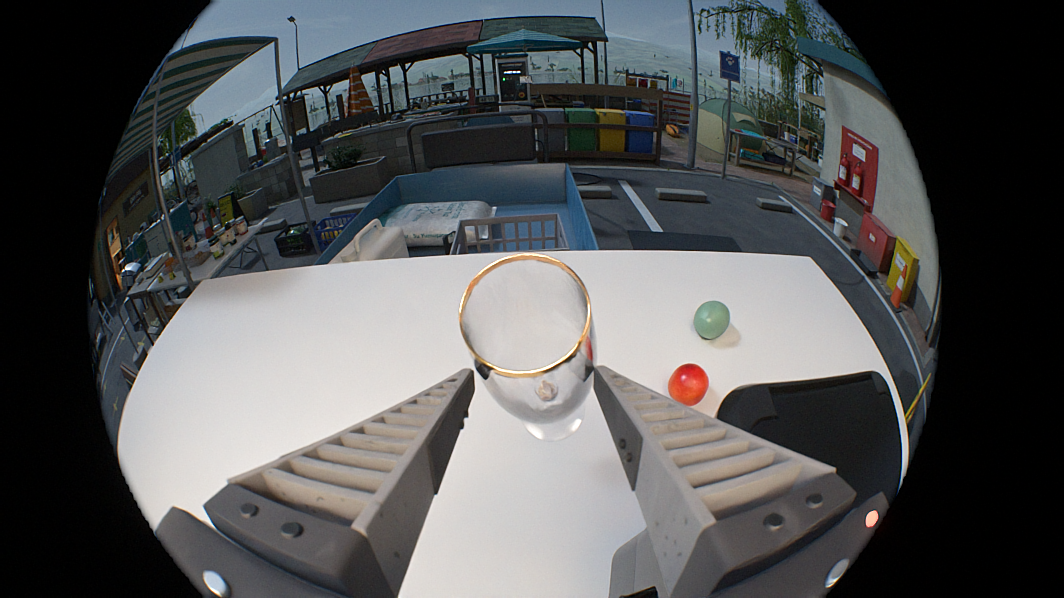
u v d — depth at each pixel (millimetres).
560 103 7672
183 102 1191
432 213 1711
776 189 3909
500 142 1907
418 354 526
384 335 564
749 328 510
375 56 6471
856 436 79
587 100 9470
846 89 1888
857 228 2727
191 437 361
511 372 118
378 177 4020
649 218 2980
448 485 354
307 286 712
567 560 275
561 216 1880
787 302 553
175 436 350
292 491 56
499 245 1657
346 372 499
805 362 427
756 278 624
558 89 3839
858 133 2091
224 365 511
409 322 588
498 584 257
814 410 98
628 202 3293
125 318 2495
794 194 3823
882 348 1355
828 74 2162
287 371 501
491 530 309
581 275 665
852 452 74
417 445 81
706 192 3577
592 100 9456
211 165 4462
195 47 552
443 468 96
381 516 53
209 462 332
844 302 529
